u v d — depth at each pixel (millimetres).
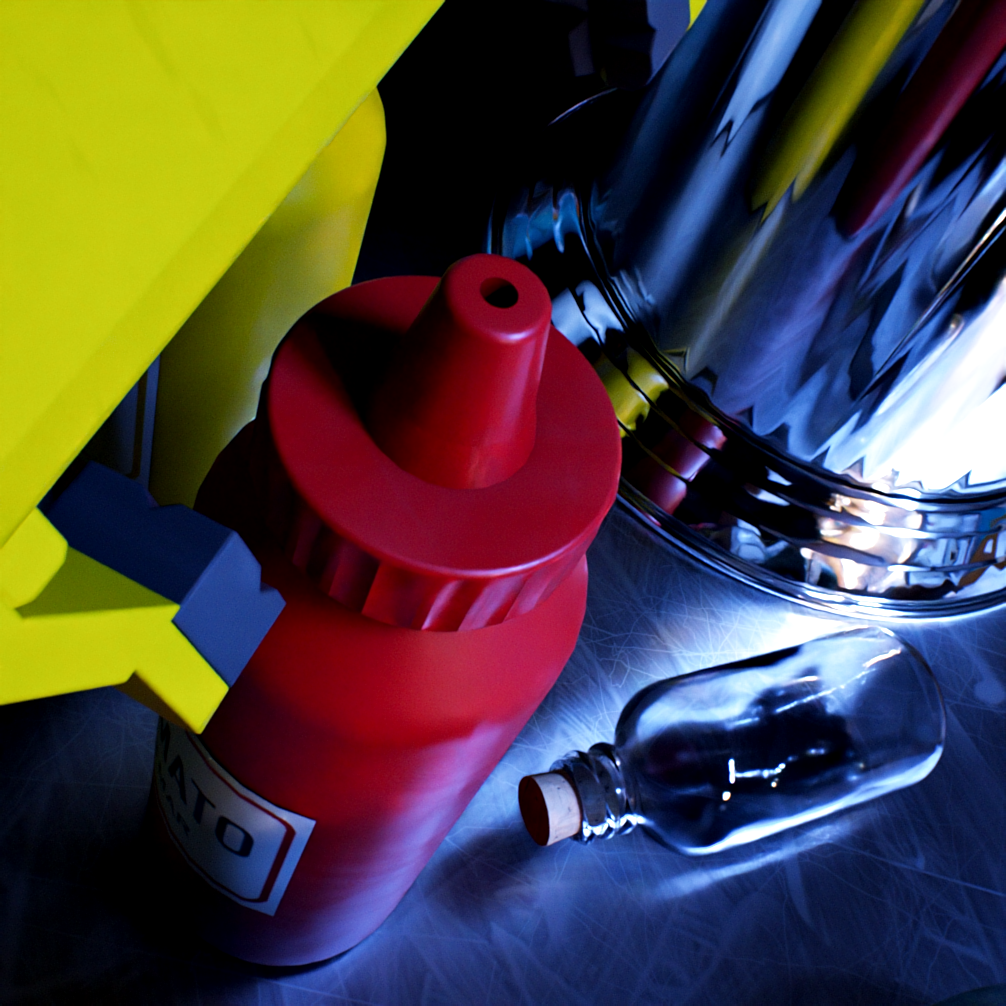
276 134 82
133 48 69
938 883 318
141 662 106
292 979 265
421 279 168
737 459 342
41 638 93
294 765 178
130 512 114
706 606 344
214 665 116
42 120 66
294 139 84
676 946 291
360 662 162
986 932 315
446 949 277
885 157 271
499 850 292
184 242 78
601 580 339
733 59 291
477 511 151
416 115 416
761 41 282
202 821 212
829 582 350
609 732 315
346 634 161
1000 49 244
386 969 271
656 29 147
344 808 187
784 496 342
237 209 82
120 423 252
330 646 162
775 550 347
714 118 301
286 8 78
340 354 157
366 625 161
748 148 295
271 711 169
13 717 278
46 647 94
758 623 345
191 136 75
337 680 163
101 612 98
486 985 275
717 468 343
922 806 329
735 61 290
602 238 358
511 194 399
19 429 72
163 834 241
